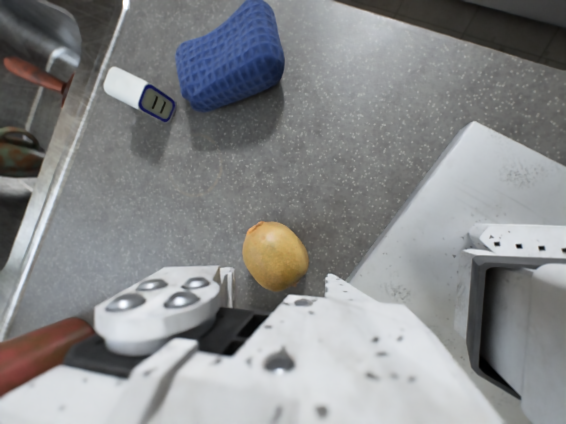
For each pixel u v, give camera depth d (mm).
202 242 216
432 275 152
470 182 146
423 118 169
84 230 253
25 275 273
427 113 168
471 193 146
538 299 69
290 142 194
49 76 395
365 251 180
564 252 125
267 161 199
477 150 145
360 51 179
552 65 866
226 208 210
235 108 206
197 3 215
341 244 184
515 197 141
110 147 243
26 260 272
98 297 249
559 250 124
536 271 71
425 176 165
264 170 200
